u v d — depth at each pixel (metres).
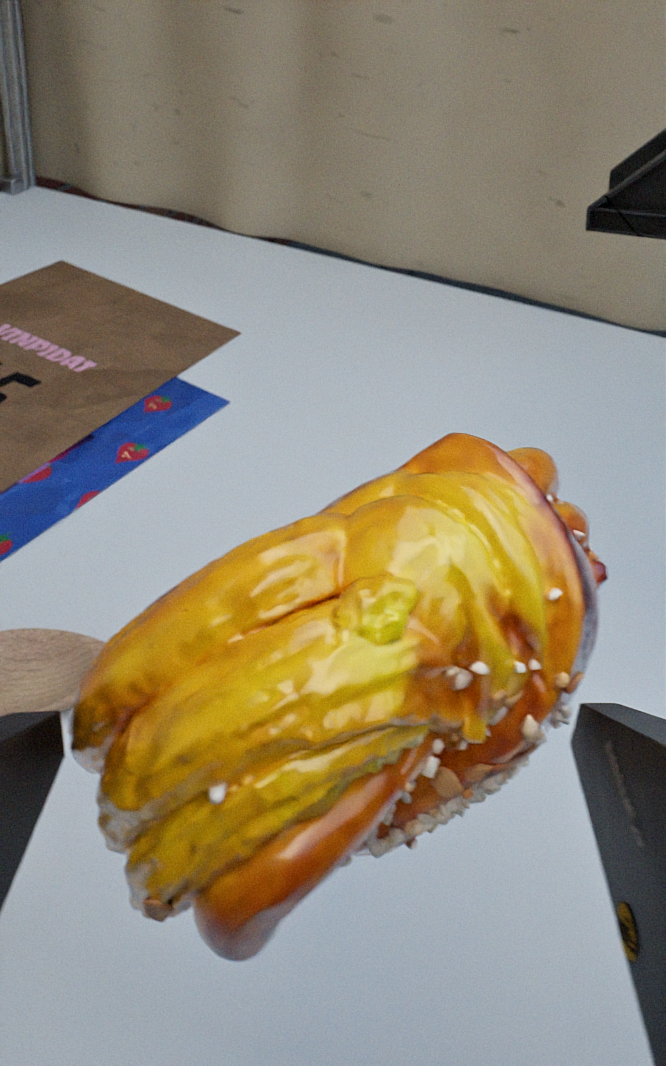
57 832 0.337
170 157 0.891
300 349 0.714
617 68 0.767
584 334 0.859
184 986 0.301
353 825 0.099
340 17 0.779
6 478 0.502
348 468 0.585
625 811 0.105
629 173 0.385
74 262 0.767
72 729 0.110
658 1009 0.091
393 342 0.760
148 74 0.847
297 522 0.114
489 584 0.111
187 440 0.574
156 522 0.499
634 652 0.487
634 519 0.601
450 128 0.836
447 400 0.691
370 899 0.339
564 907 0.352
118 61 0.835
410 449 0.620
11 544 0.459
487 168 0.850
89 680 0.105
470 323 0.827
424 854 0.359
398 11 0.770
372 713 0.096
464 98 0.820
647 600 0.529
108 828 0.100
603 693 0.456
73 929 0.309
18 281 0.712
